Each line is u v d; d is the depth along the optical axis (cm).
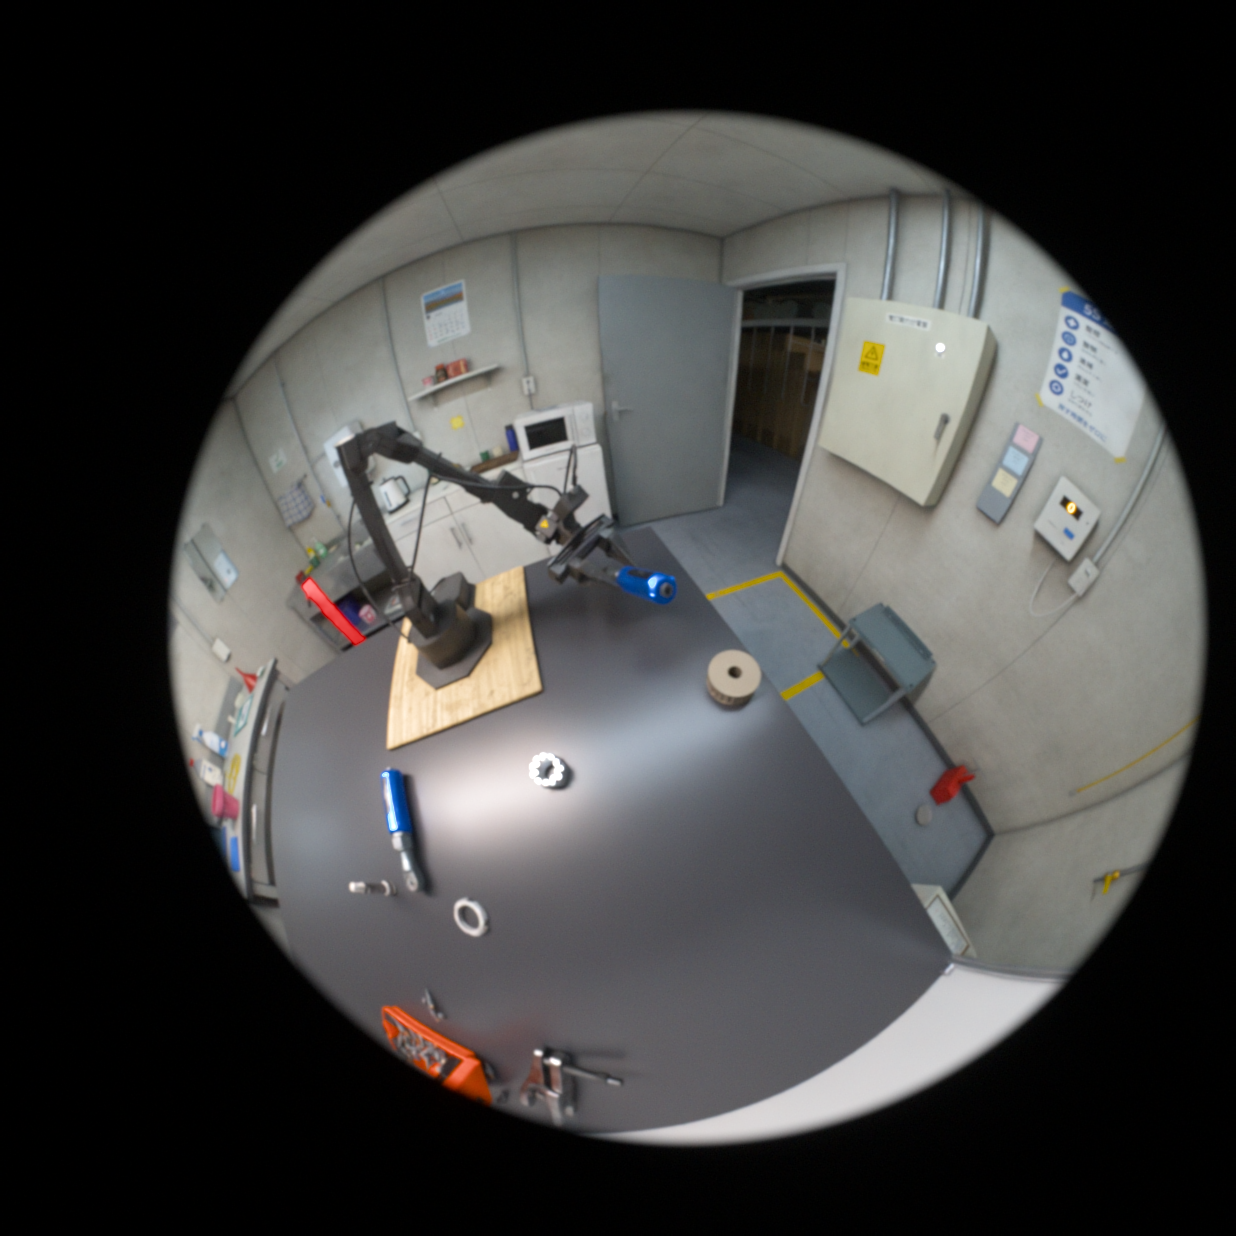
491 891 23.1
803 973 17.6
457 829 27.9
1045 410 26.1
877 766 115.0
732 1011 14.4
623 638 52.0
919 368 53.7
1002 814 70.9
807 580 186.3
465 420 123.6
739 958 20.3
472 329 80.0
